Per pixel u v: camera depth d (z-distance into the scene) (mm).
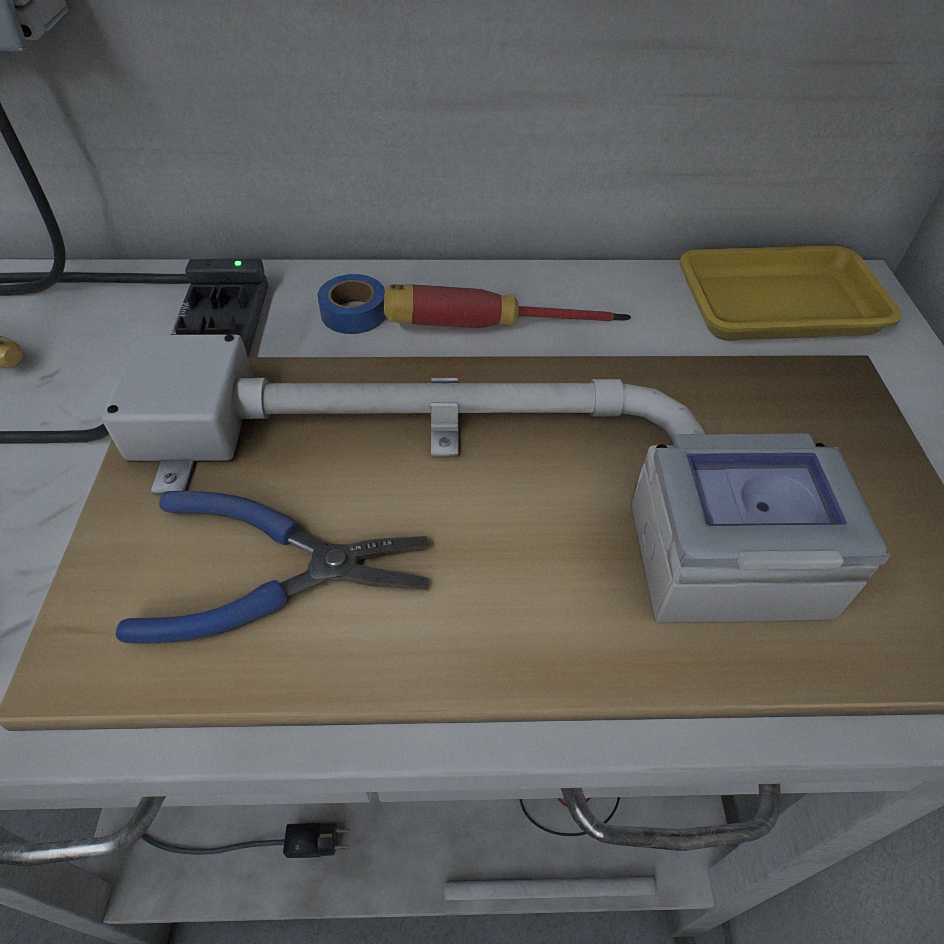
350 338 556
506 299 547
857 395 501
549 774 347
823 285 606
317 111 535
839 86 530
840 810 584
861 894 721
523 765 347
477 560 406
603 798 952
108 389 514
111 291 590
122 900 866
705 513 349
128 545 409
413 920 1071
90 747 350
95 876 837
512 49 505
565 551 411
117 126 540
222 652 367
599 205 599
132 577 395
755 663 368
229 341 463
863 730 361
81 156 557
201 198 586
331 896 873
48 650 366
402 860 900
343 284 571
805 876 719
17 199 583
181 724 351
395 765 346
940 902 603
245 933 1056
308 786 352
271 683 357
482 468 451
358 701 351
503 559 407
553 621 382
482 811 939
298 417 478
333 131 547
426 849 908
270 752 349
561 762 349
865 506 352
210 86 520
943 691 360
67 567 399
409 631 377
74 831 1142
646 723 362
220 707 348
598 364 518
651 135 555
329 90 524
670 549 353
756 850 749
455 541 415
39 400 505
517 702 353
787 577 348
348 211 598
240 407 450
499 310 544
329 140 552
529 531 420
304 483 441
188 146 553
